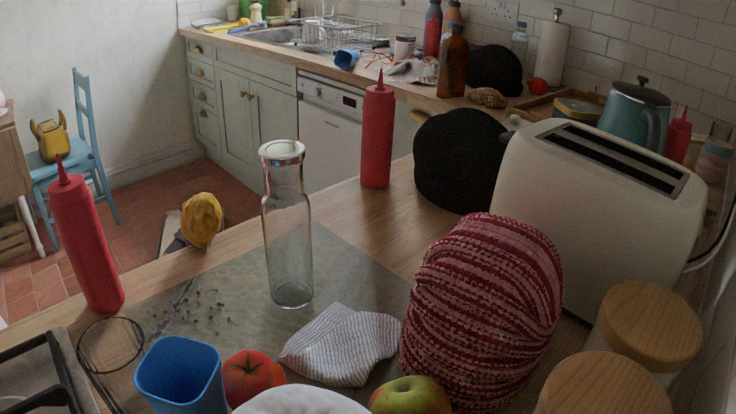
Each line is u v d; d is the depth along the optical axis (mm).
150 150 2581
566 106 825
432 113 1297
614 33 1298
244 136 2251
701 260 606
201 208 567
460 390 369
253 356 373
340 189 753
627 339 292
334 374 413
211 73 2315
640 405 239
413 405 324
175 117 2623
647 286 346
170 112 2582
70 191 384
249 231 634
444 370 376
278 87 1848
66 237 400
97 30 2013
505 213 531
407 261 593
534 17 1497
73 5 1849
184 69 2531
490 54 1285
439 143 695
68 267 1812
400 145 1451
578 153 464
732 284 384
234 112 2250
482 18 1659
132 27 2163
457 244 387
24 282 1676
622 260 421
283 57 1683
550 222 480
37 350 390
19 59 1753
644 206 390
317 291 531
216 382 308
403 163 852
